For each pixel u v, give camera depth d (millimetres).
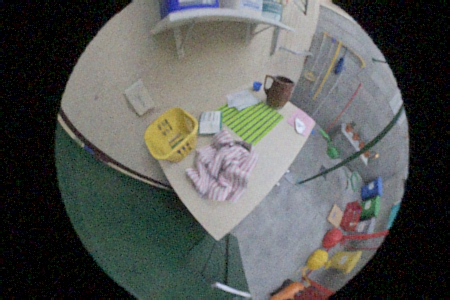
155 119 416
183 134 486
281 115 557
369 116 664
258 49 505
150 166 566
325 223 927
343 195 1079
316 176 905
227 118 534
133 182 434
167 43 214
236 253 525
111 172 281
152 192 583
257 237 949
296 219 1020
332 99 1180
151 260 125
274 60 693
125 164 395
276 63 743
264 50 539
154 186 660
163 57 249
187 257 260
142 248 142
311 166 1336
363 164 926
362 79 482
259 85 646
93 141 182
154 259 137
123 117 276
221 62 444
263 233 969
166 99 394
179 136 468
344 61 562
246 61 538
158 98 361
